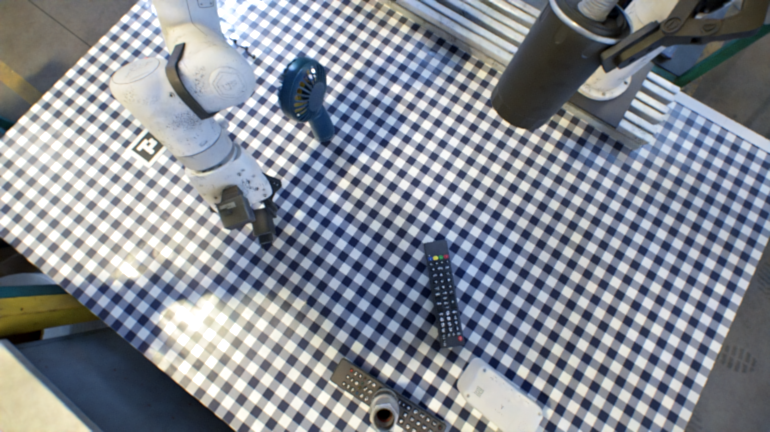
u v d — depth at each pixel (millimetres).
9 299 555
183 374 553
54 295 631
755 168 633
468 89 667
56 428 487
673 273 590
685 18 220
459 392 548
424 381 551
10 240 600
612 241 602
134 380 634
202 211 612
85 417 500
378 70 676
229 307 576
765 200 619
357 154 637
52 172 628
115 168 630
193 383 550
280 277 587
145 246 598
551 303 579
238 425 537
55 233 603
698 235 605
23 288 640
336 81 670
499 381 511
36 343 565
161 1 365
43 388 499
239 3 710
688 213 614
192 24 392
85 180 625
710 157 637
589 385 551
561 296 581
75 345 615
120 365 644
